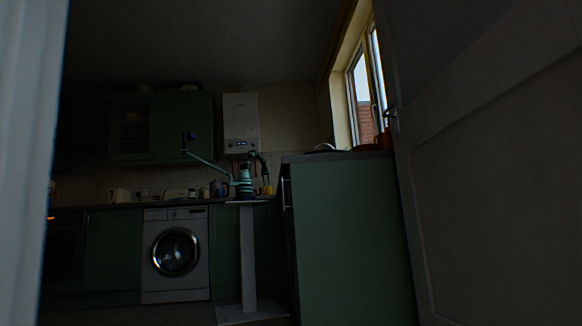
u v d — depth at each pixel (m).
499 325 0.726
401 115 1.151
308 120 3.436
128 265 2.515
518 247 0.658
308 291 1.191
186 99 3.117
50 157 0.325
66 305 2.486
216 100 3.466
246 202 2.073
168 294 2.484
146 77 3.237
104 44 2.658
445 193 0.916
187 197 2.886
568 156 0.538
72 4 2.195
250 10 2.361
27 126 0.282
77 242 2.498
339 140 2.750
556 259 0.572
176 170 3.272
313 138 3.391
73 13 2.281
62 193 3.193
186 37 2.632
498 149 0.699
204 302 2.458
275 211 2.629
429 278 1.031
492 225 0.731
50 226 2.521
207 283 2.506
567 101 0.535
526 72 0.599
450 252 0.907
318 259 1.218
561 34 0.526
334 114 2.804
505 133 0.676
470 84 0.762
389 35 1.234
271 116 3.437
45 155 0.318
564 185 0.548
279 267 2.528
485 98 0.713
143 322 1.968
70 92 3.450
